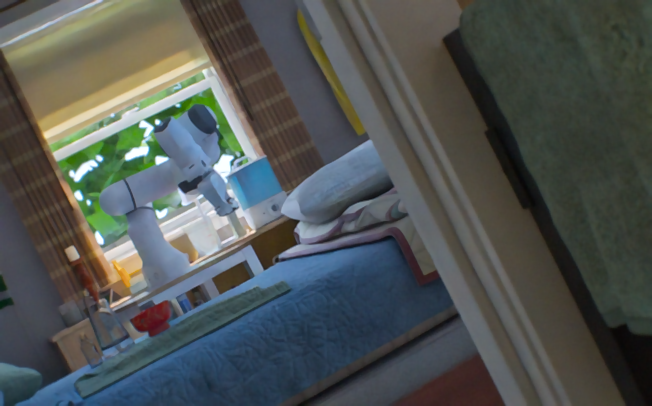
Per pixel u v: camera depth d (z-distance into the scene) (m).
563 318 0.802
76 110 4.957
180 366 2.256
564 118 0.676
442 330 2.415
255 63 5.071
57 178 4.750
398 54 0.793
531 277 0.799
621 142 0.647
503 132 0.784
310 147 5.101
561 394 0.804
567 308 0.803
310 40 5.113
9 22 4.901
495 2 0.695
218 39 5.030
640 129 0.599
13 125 4.779
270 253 5.065
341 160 3.241
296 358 2.302
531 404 0.826
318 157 5.093
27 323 4.781
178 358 2.276
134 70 5.041
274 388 2.284
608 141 0.654
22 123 4.780
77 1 4.973
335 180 3.127
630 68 0.594
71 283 4.765
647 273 0.671
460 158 0.796
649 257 0.666
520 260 0.799
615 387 0.805
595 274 0.737
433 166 0.808
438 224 0.823
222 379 2.258
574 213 0.729
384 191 3.180
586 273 0.745
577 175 0.687
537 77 0.681
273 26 5.202
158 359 2.401
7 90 4.776
